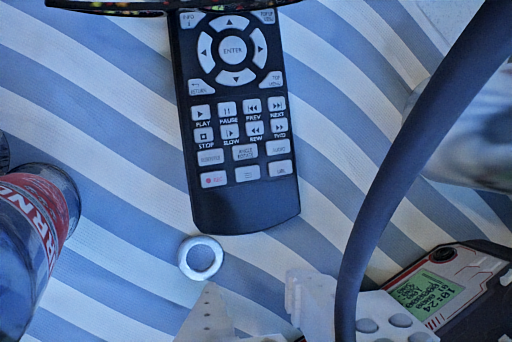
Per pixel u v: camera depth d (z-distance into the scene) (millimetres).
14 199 98
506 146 157
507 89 159
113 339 198
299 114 216
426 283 217
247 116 184
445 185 251
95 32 181
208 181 180
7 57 169
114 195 191
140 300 200
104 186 190
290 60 211
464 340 168
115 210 192
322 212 225
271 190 192
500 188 177
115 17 183
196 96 177
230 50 177
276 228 218
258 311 220
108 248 193
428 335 89
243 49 179
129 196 194
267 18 181
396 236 243
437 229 253
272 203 192
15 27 169
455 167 194
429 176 226
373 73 227
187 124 177
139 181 194
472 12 247
